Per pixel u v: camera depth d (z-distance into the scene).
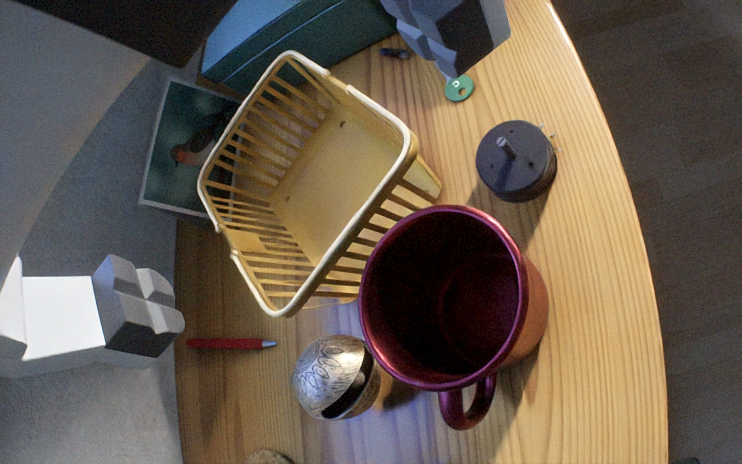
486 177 0.265
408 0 0.065
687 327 0.721
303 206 0.375
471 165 0.294
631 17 0.910
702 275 0.722
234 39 0.359
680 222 0.777
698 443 0.627
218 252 0.441
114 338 0.069
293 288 0.365
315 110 0.401
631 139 0.880
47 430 0.293
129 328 0.070
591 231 0.236
